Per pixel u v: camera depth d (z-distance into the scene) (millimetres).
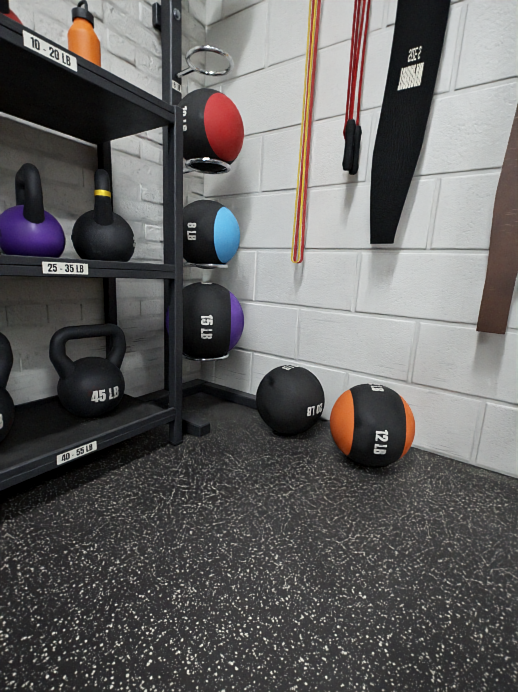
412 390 1109
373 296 1136
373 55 1040
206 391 1512
